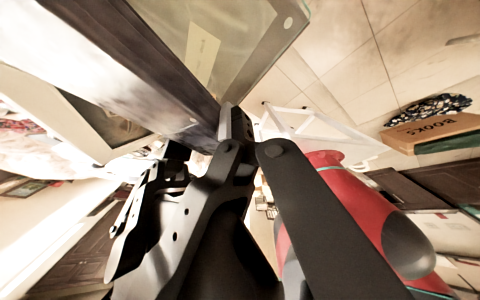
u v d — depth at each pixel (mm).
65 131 114
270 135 1190
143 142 228
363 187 284
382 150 384
